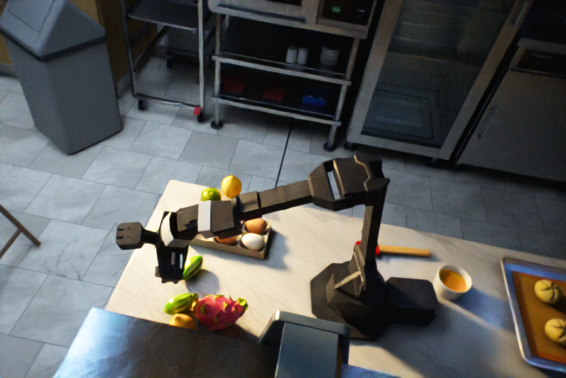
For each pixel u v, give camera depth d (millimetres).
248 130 2961
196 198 1311
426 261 1234
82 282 2083
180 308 1034
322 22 2319
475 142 2615
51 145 2683
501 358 1063
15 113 2847
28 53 2218
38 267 2117
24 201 2376
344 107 3244
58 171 2545
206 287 1112
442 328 1099
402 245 1264
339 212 2534
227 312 992
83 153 2663
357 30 2317
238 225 810
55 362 1831
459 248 1277
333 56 2579
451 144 2659
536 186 2842
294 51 2556
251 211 812
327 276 1157
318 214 1314
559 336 1073
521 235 2547
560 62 2229
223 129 2943
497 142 2590
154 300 1075
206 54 3366
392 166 2849
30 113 2862
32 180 2481
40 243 2186
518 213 2664
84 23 2258
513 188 2810
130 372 842
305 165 2779
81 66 2371
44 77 2267
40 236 2236
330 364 780
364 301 1032
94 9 2568
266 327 875
